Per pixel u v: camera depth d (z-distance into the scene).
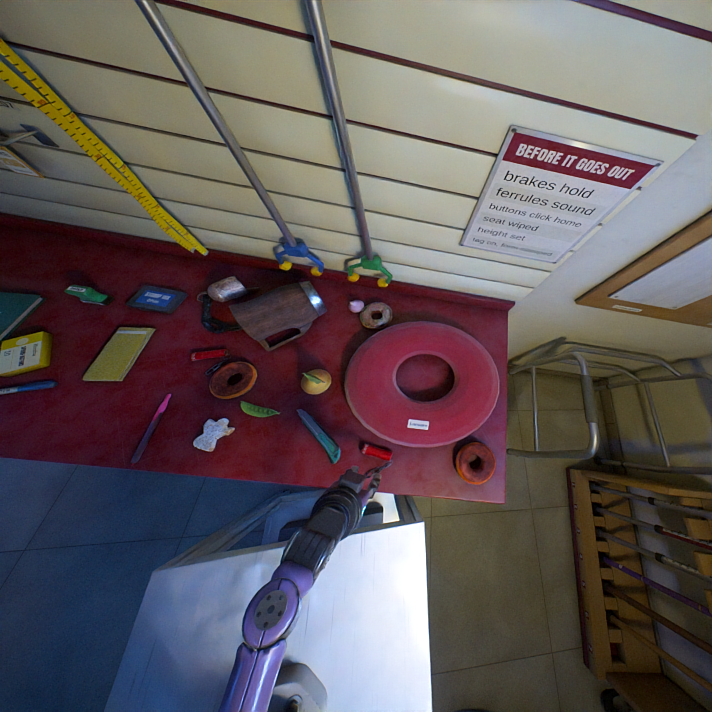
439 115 0.391
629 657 1.047
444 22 0.303
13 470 1.079
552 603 1.149
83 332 0.685
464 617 1.081
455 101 0.373
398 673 0.501
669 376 1.199
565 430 1.552
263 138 0.452
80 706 0.833
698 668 0.960
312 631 0.510
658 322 0.947
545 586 1.174
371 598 0.546
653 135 0.385
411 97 0.374
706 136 0.399
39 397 0.601
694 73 0.320
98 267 0.782
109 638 0.908
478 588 1.133
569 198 0.491
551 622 1.117
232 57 0.353
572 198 0.490
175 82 0.395
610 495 1.341
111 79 0.393
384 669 0.501
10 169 0.537
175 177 0.549
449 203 0.536
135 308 0.739
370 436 0.674
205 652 0.476
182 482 1.148
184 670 0.463
